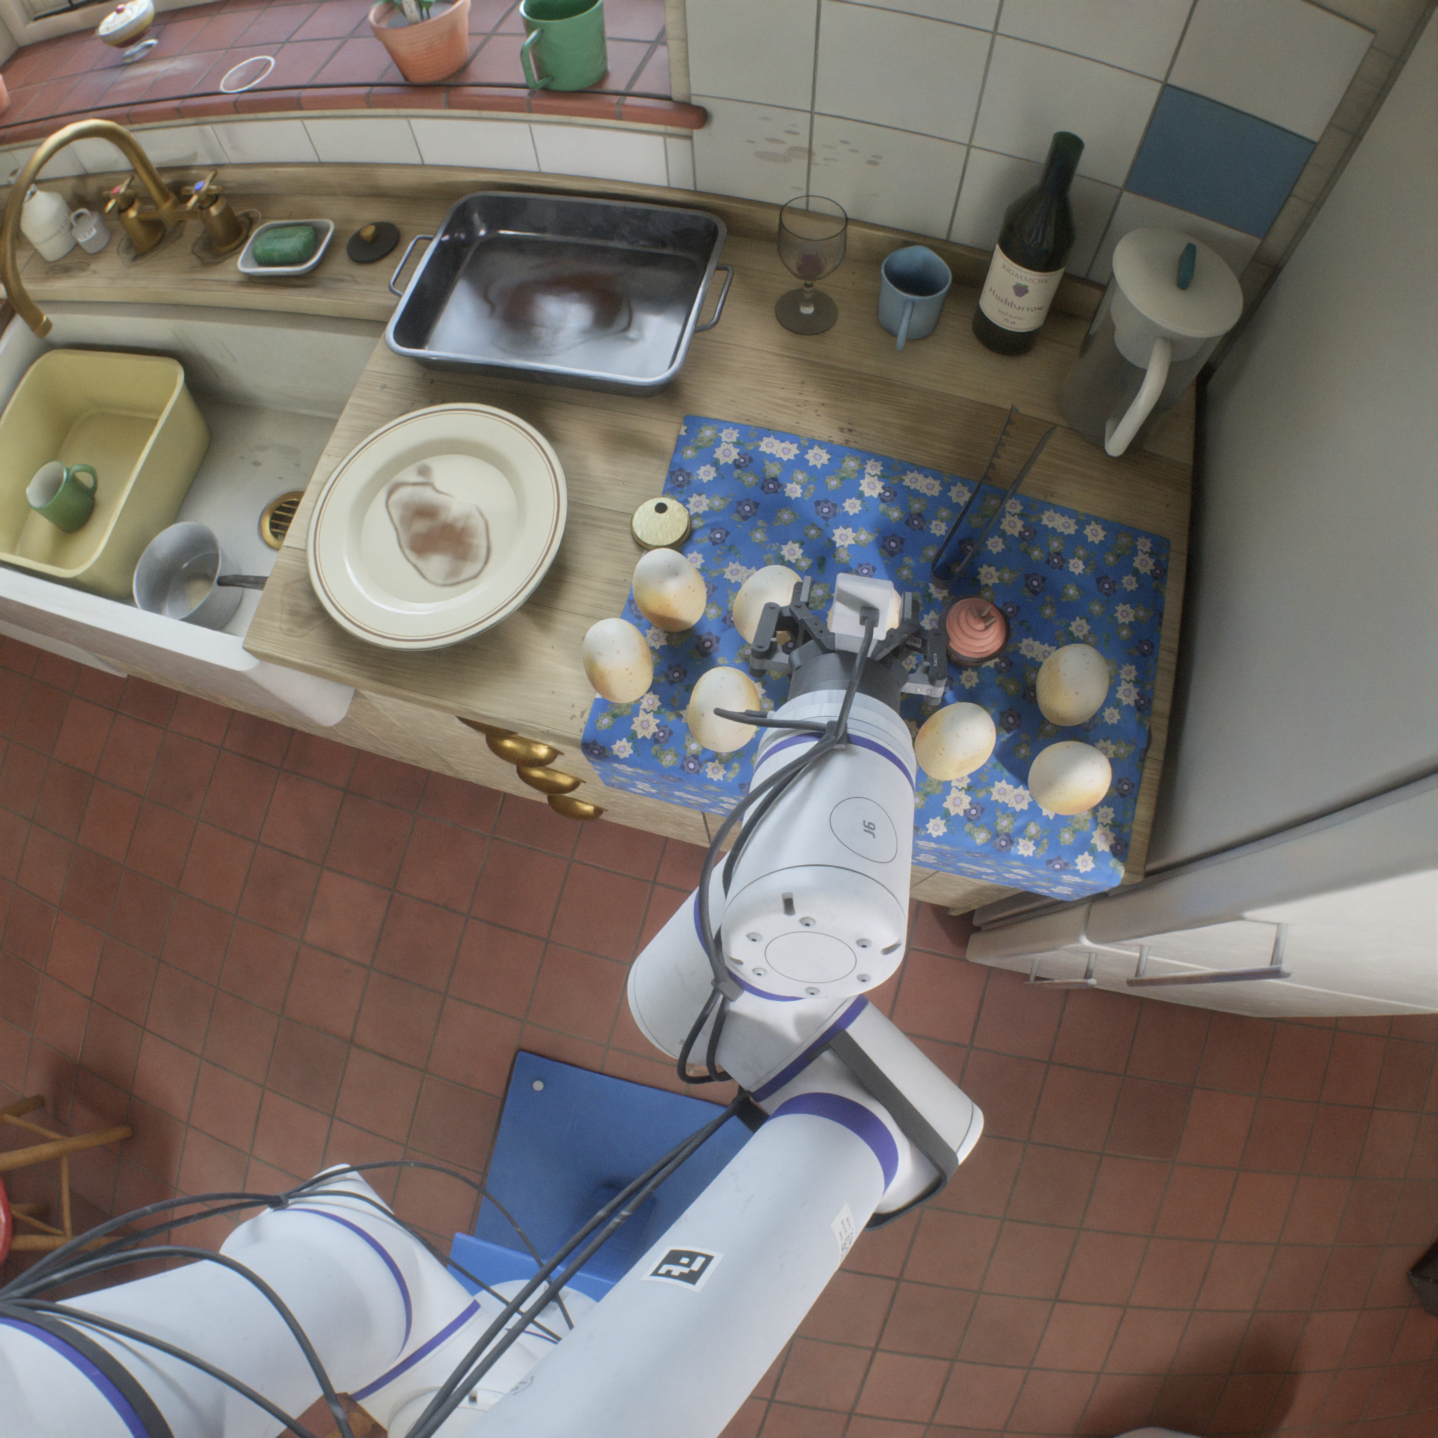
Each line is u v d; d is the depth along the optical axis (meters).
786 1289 0.423
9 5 0.938
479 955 1.728
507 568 0.909
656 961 0.635
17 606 1.040
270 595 0.941
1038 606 0.927
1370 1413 1.382
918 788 0.881
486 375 0.994
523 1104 1.642
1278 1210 1.555
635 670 0.830
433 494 0.951
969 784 0.881
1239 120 0.685
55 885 1.755
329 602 0.905
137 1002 1.691
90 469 1.198
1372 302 0.608
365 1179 1.608
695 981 0.599
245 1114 1.636
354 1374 0.565
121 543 1.126
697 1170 1.609
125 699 1.867
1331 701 0.611
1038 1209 1.585
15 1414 0.178
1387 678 0.536
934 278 0.981
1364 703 0.561
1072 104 0.746
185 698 1.866
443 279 1.023
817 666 0.666
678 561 0.836
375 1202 0.716
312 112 0.960
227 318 1.095
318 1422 1.448
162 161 1.056
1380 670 0.547
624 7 0.933
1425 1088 1.603
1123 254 0.769
